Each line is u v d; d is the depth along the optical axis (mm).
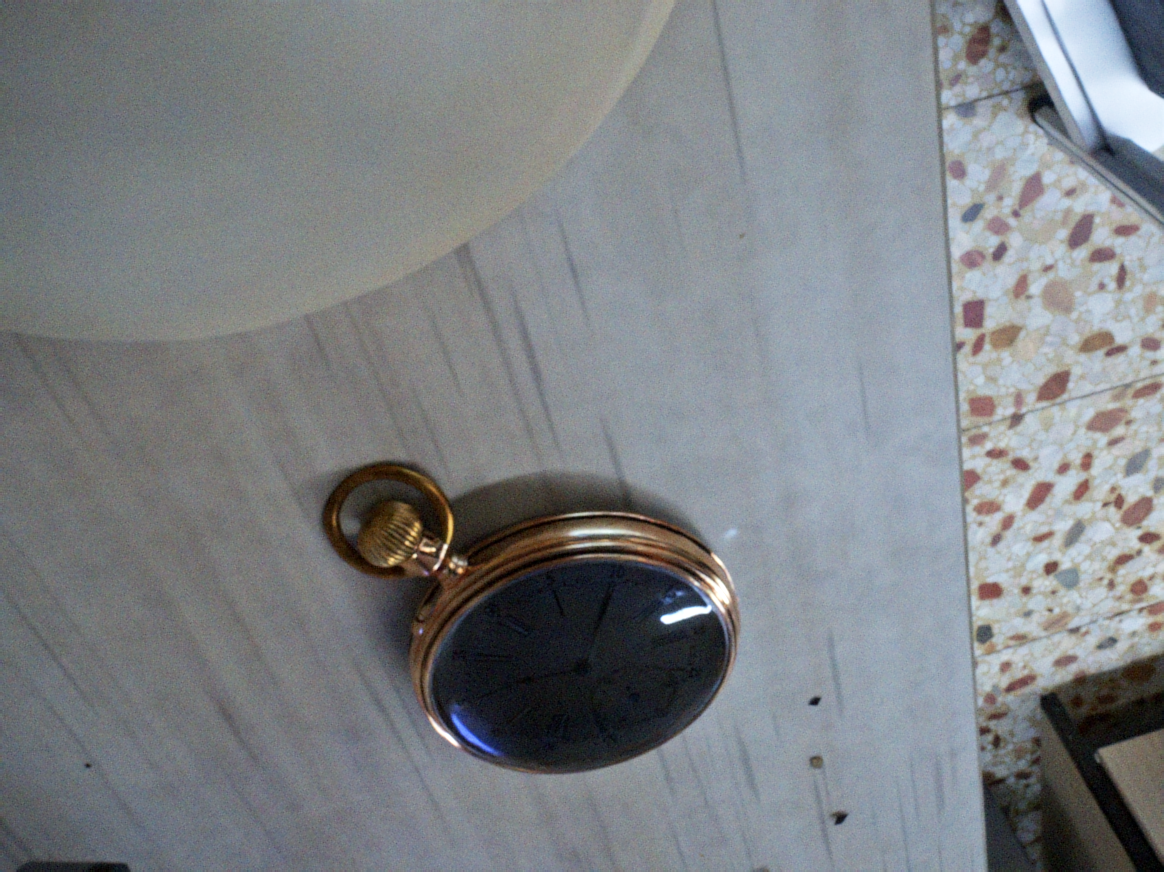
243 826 180
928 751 208
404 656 168
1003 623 1652
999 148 1222
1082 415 1461
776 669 187
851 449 164
